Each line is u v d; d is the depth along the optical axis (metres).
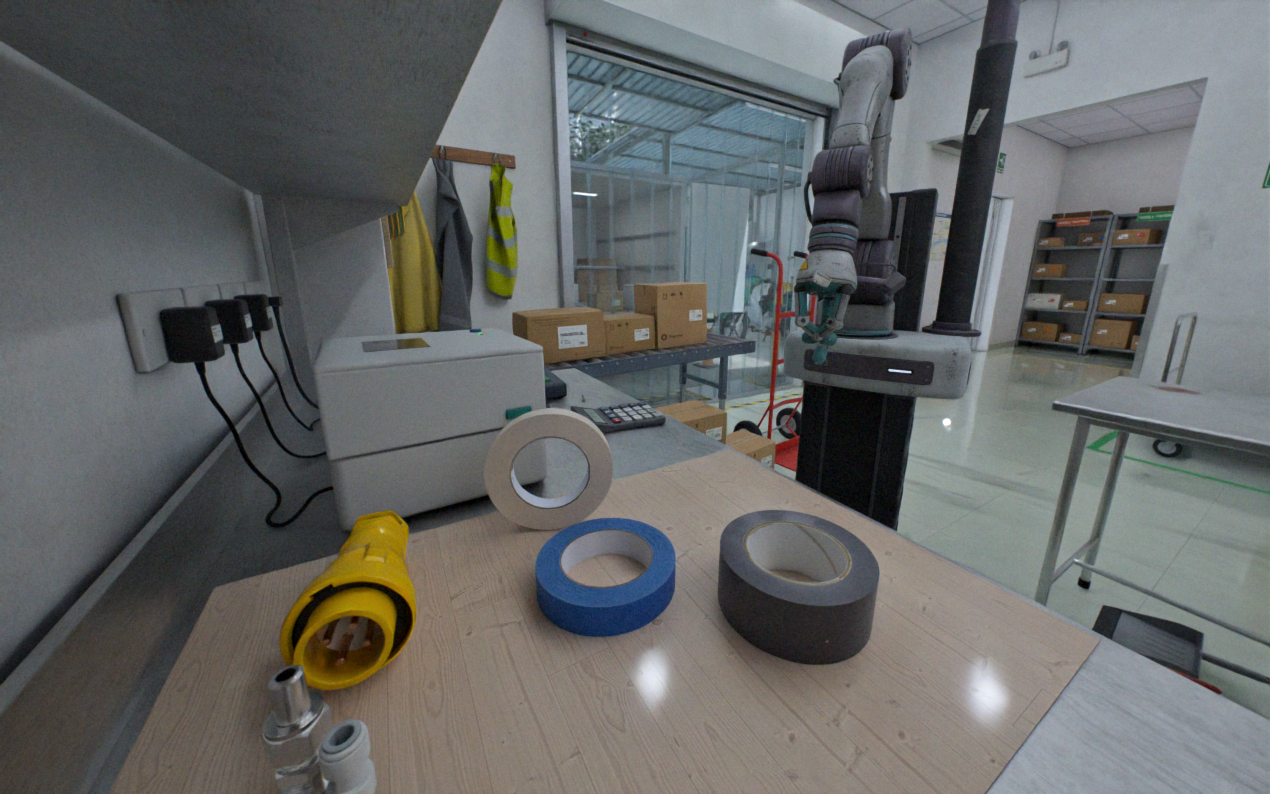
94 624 0.246
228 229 0.684
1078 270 6.679
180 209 0.521
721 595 0.349
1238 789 0.234
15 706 0.194
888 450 0.871
